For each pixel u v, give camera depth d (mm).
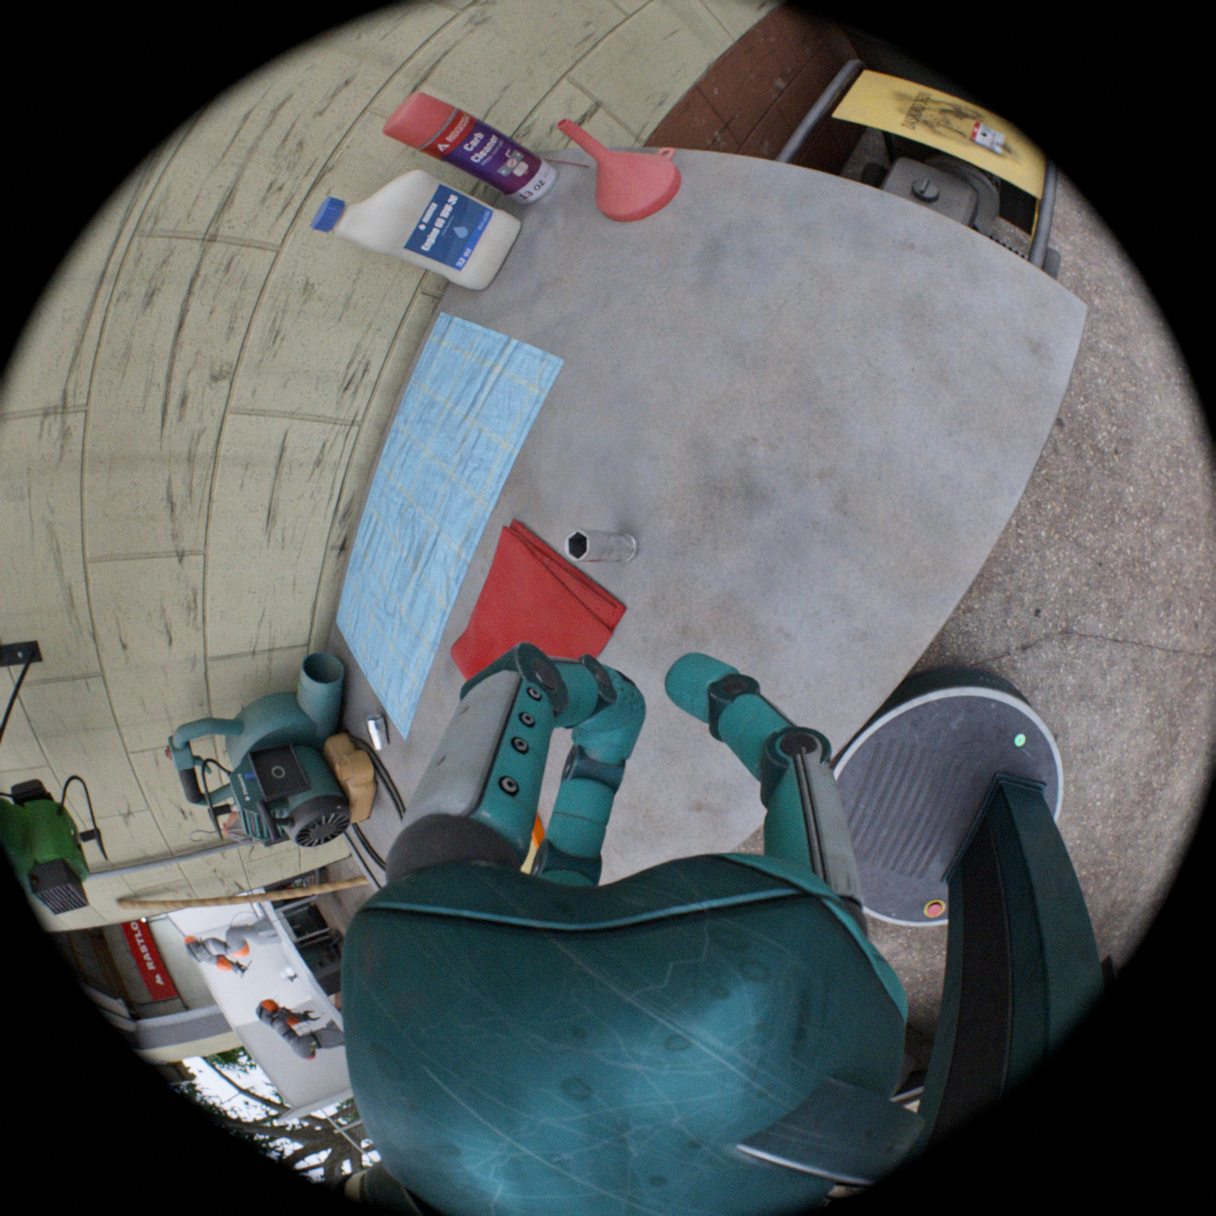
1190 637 341
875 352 236
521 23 192
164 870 651
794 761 104
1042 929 213
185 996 2271
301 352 422
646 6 199
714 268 293
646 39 272
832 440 265
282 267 326
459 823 57
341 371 480
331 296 399
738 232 274
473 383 459
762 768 114
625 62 310
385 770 647
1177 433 301
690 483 329
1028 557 675
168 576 441
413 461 533
